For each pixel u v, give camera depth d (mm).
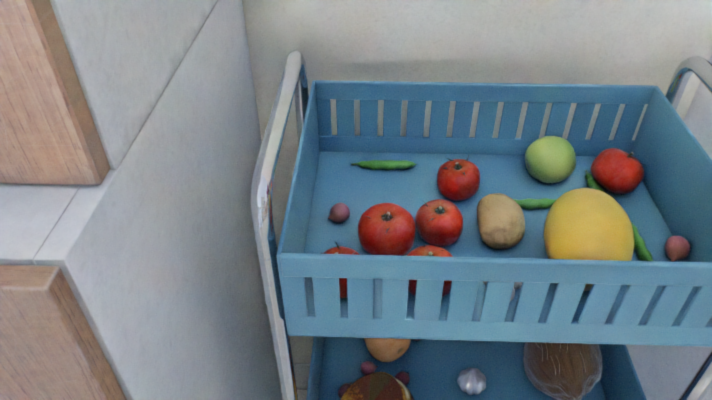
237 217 706
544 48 738
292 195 532
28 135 336
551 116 718
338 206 645
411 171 731
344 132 744
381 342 822
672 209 641
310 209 675
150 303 438
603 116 716
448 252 567
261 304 865
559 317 511
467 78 769
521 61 750
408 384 833
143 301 425
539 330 524
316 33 734
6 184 367
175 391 498
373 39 737
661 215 666
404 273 478
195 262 545
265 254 486
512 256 616
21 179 358
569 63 750
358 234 602
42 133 335
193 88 529
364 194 696
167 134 467
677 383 800
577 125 725
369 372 833
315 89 702
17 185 366
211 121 588
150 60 429
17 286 304
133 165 403
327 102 715
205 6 560
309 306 564
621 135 733
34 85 314
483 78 768
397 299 502
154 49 436
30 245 325
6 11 287
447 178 666
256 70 771
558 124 725
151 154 435
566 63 750
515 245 611
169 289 478
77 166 350
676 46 730
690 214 604
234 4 671
